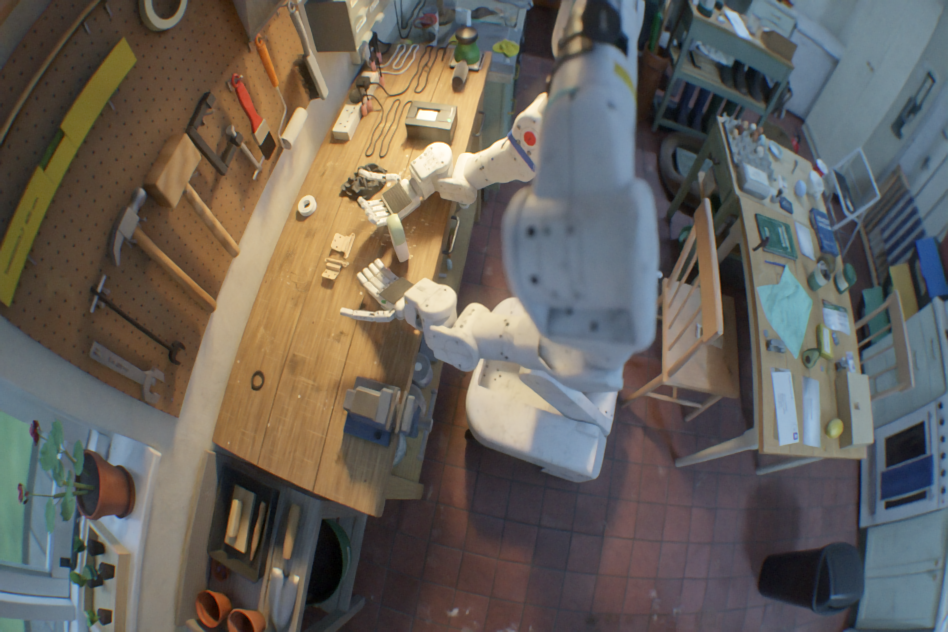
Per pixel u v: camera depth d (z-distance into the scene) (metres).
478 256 2.039
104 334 0.460
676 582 1.391
